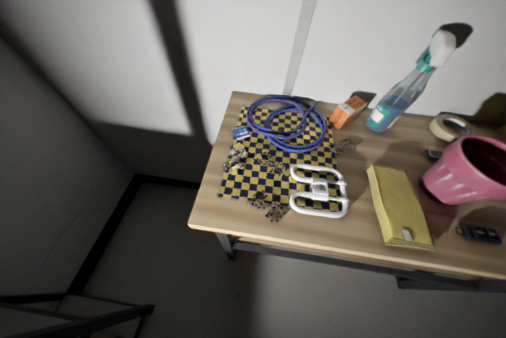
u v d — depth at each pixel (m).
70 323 0.536
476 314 1.056
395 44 0.466
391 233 0.366
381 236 0.387
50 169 0.798
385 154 0.513
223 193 0.426
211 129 0.836
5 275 0.699
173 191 1.403
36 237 0.783
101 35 0.556
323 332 0.984
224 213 0.400
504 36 0.423
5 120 0.638
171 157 1.094
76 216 0.949
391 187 0.423
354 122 0.582
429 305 1.070
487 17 0.401
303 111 0.579
